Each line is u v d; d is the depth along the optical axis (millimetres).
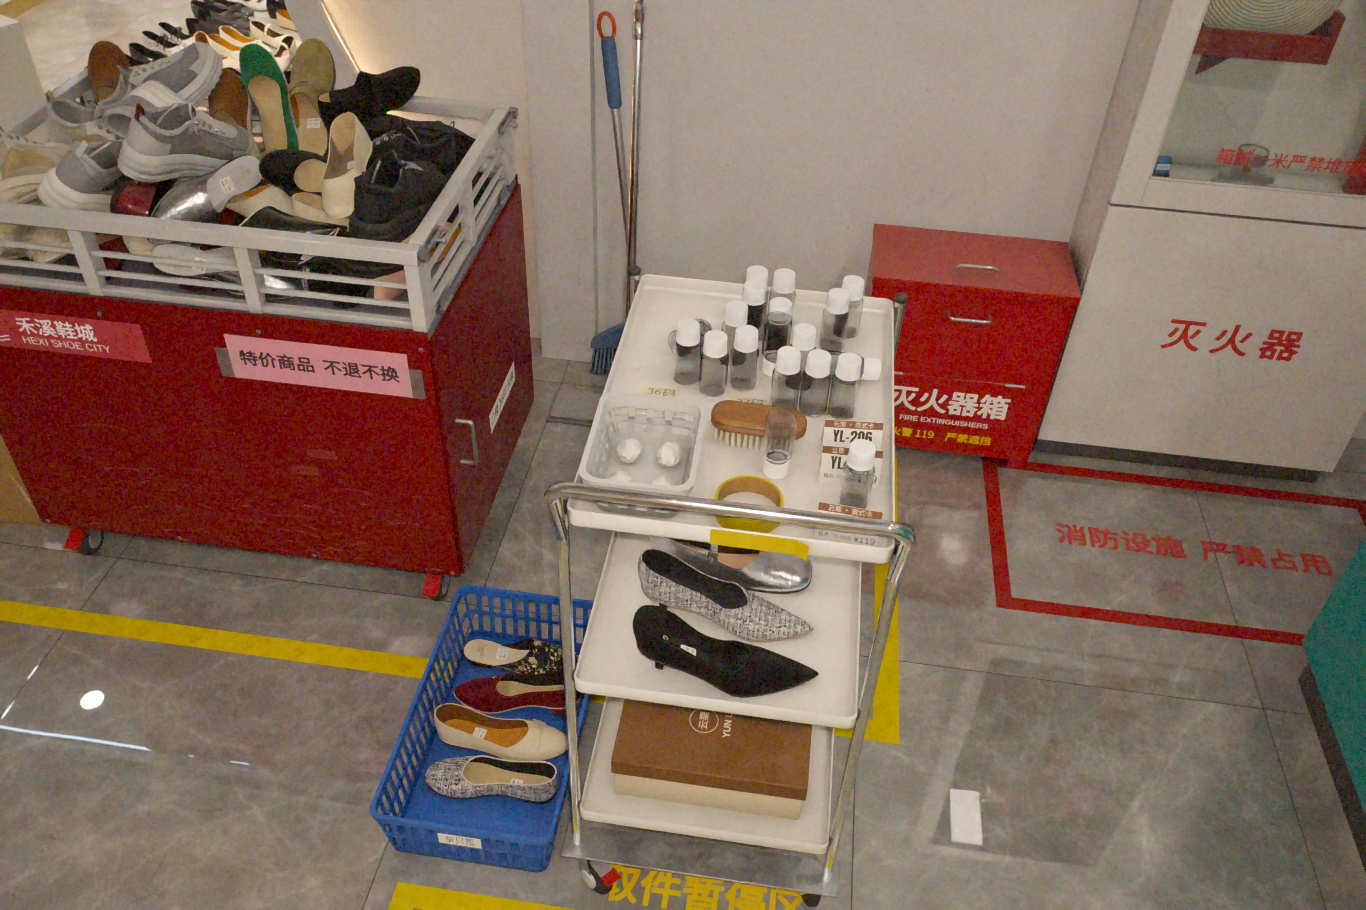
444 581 2334
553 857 1927
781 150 2613
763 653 1569
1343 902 1910
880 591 2426
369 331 1908
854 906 1876
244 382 2023
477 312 2153
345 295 1892
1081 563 2512
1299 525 2631
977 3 2343
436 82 2680
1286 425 2619
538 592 2393
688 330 1511
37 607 2316
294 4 2535
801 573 1704
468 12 2561
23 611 2307
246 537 2294
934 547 2536
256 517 2251
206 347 1983
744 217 2737
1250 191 2276
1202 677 2274
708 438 1478
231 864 1898
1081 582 2467
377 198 1796
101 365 2047
